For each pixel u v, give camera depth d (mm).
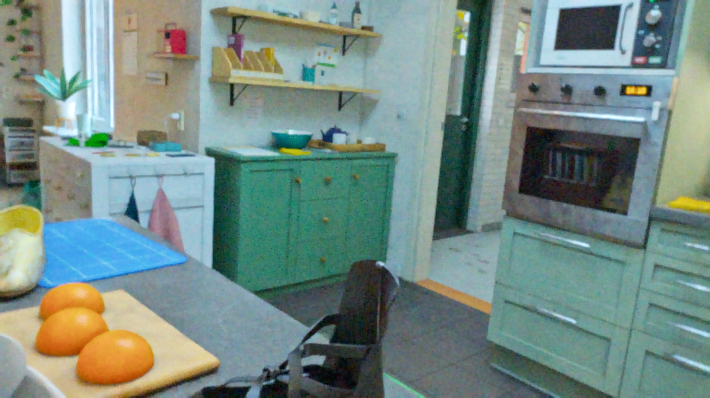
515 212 2328
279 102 3463
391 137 3724
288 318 756
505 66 4964
